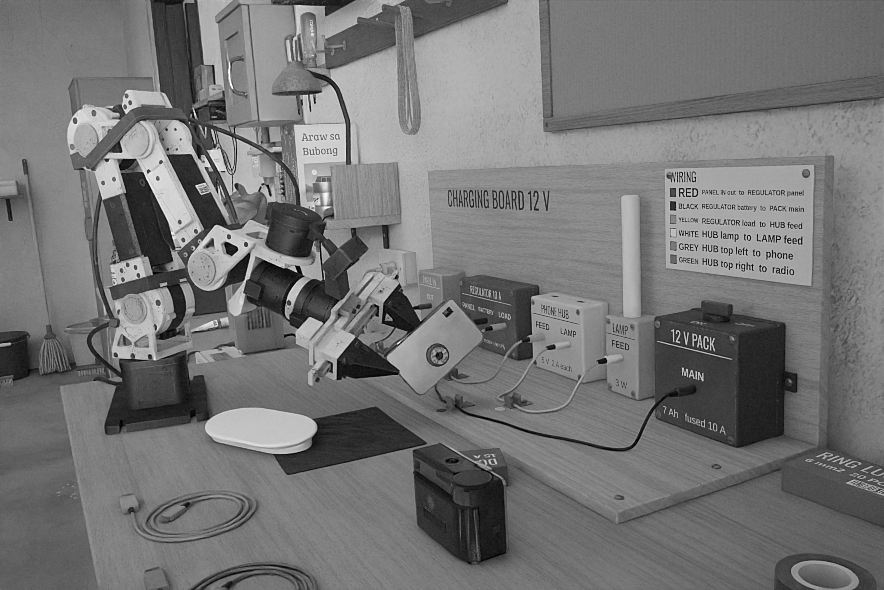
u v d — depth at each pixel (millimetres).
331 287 943
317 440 925
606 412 931
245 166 2794
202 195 1023
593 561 616
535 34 1185
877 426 773
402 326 984
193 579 623
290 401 1092
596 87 1062
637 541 643
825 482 681
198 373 1276
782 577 542
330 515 725
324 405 1064
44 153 4968
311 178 1791
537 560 623
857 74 733
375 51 1678
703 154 926
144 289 1028
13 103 4855
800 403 802
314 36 1927
